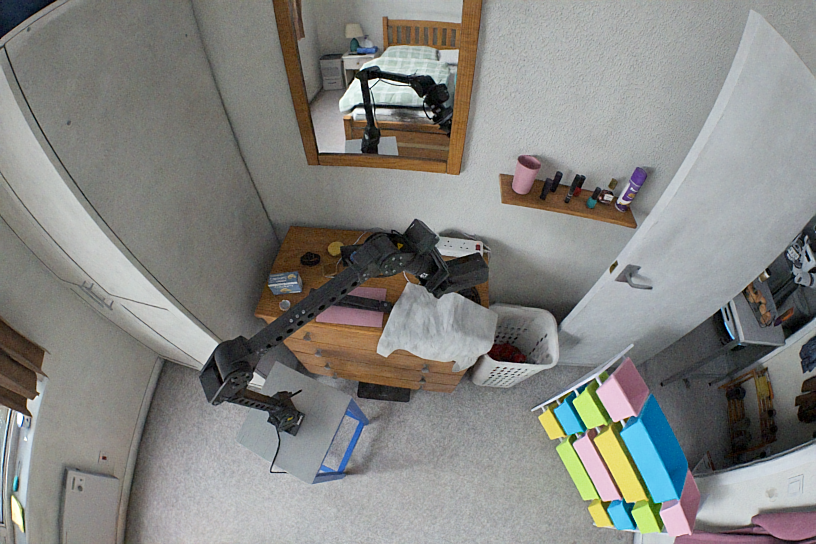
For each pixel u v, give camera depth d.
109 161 0.462
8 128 0.212
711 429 1.412
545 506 1.349
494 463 1.510
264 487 1.425
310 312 0.606
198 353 1.275
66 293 0.988
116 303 0.917
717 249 0.745
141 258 0.622
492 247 1.285
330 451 1.559
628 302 1.116
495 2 0.524
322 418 1.036
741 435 1.232
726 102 0.372
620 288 1.047
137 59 0.433
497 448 1.554
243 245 1.123
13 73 0.135
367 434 1.615
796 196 0.416
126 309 0.950
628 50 0.518
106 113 0.410
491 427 1.621
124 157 0.504
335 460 1.533
